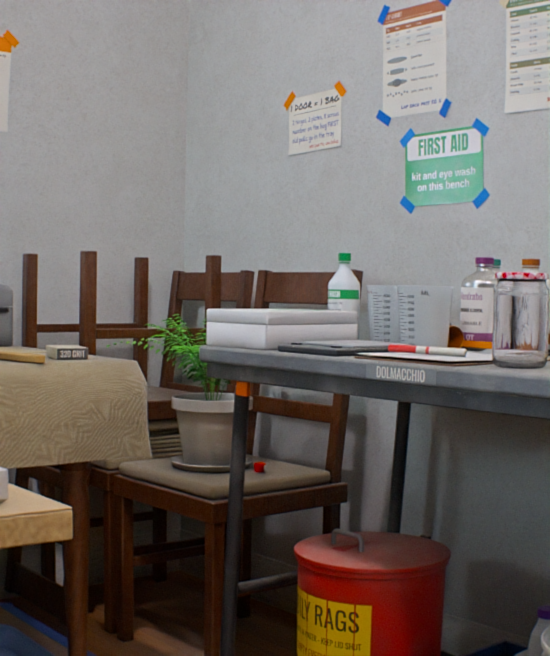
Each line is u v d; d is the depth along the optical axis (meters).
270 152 3.014
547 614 1.890
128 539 2.643
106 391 2.141
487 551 2.406
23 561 3.016
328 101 2.820
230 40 3.160
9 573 2.912
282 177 2.974
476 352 2.015
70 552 2.213
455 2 2.464
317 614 2.011
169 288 3.326
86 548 2.228
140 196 3.245
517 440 2.340
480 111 2.413
